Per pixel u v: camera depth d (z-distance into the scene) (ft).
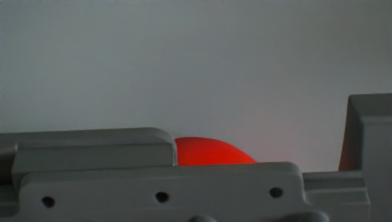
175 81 1.006
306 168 1.012
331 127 0.997
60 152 0.570
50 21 1.006
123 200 0.544
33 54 1.018
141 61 1.005
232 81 0.998
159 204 0.546
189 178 0.538
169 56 1.000
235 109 1.005
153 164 0.556
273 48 0.984
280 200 0.547
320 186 0.562
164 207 0.547
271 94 0.996
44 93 1.028
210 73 0.999
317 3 0.966
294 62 0.984
